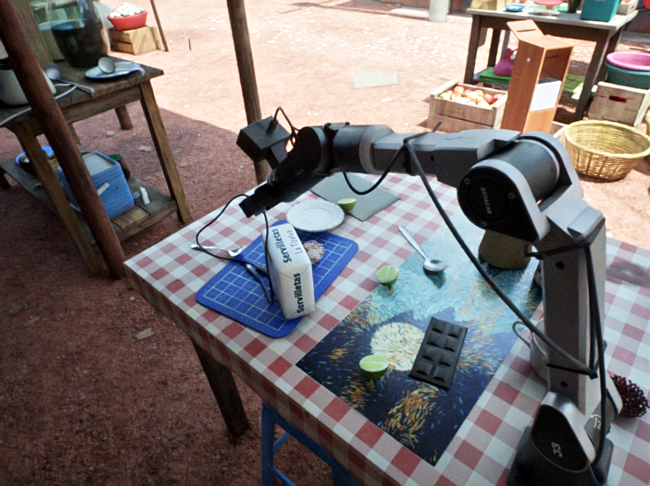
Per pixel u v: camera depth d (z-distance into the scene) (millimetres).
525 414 599
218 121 3401
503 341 698
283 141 627
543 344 669
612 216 2168
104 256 1898
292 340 725
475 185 361
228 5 1866
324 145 516
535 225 339
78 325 1776
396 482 545
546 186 364
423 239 918
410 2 6593
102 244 1853
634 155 2254
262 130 616
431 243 905
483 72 3282
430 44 4858
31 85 1414
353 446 580
